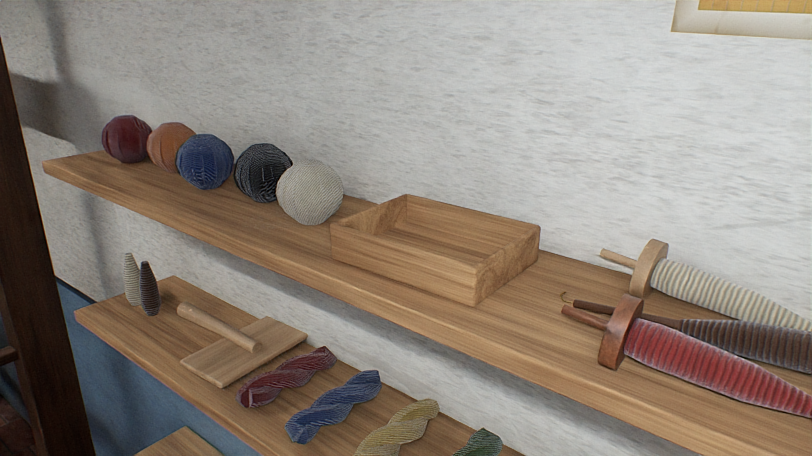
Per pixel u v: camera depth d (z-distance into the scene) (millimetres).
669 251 645
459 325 567
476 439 832
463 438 886
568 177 696
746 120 564
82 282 1804
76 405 1695
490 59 718
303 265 691
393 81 823
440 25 750
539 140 707
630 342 482
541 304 608
